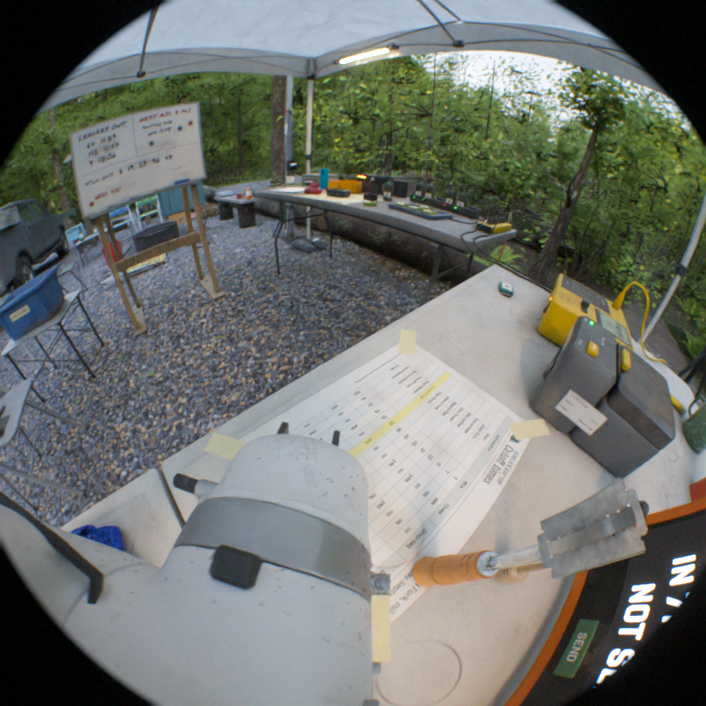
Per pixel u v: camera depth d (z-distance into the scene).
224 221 3.860
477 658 0.094
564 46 0.370
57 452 0.703
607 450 0.203
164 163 1.094
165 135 0.985
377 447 0.241
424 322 0.407
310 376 0.306
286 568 0.052
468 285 0.534
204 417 1.057
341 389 0.293
